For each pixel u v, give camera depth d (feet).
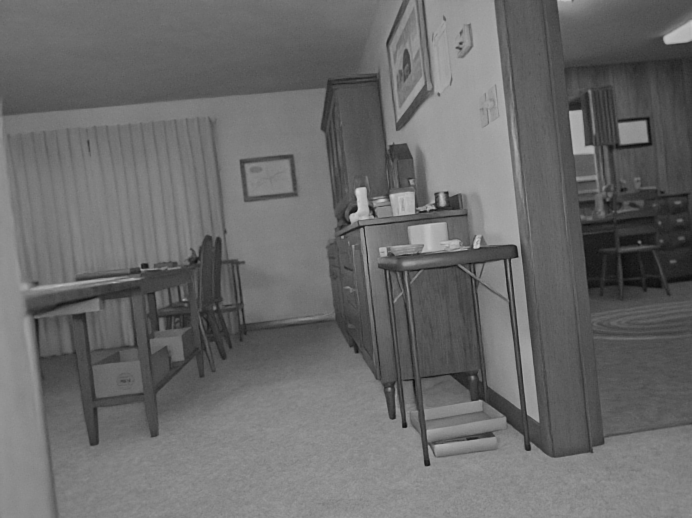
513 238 5.957
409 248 6.002
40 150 16.875
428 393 8.356
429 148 9.088
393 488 5.267
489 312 7.025
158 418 8.653
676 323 11.325
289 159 17.841
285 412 8.205
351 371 10.410
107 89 15.729
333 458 6.200
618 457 5.398
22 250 16.692
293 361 12.009
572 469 5.245
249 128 17.784
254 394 9.503
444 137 8.143
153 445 7.344
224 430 7.682
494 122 6.119
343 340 13.991
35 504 1.552
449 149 7.959
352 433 6.958
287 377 10.517
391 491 5.213
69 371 14.009
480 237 5.901
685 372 7.940
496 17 5.629
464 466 5.586
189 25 12.140
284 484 5.643
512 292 5.753
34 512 1.542
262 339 15.718
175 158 17.265
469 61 6.697
